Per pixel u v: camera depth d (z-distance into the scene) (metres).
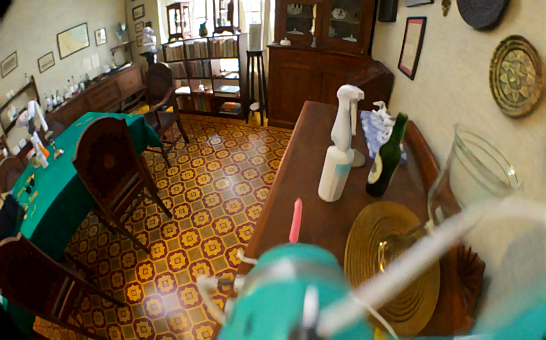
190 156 1.990
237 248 1.261
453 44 0.408
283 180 0.516
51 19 0.701
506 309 0.099
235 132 2.361
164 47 2.093
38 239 0.370
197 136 2.284
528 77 0.128
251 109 2.360
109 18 1.834
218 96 2.432
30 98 0.916
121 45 2.199
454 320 0.202
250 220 1.444
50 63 1.090
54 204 0.526
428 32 0.571
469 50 0.330
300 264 0.103
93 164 0.682
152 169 1.809
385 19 1.104
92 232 1.139
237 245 1.279
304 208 0.450
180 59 2.185
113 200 0.925
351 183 0.514
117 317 0.696
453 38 0.400
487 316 0.138
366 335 0.054
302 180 0.518
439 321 0.215
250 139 2.253
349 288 0.094
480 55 0.285
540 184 0.118
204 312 0.894
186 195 1.588
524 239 0.132
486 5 0.178
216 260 1.178
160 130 1.603
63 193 0.595
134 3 1.998
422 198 0.471
